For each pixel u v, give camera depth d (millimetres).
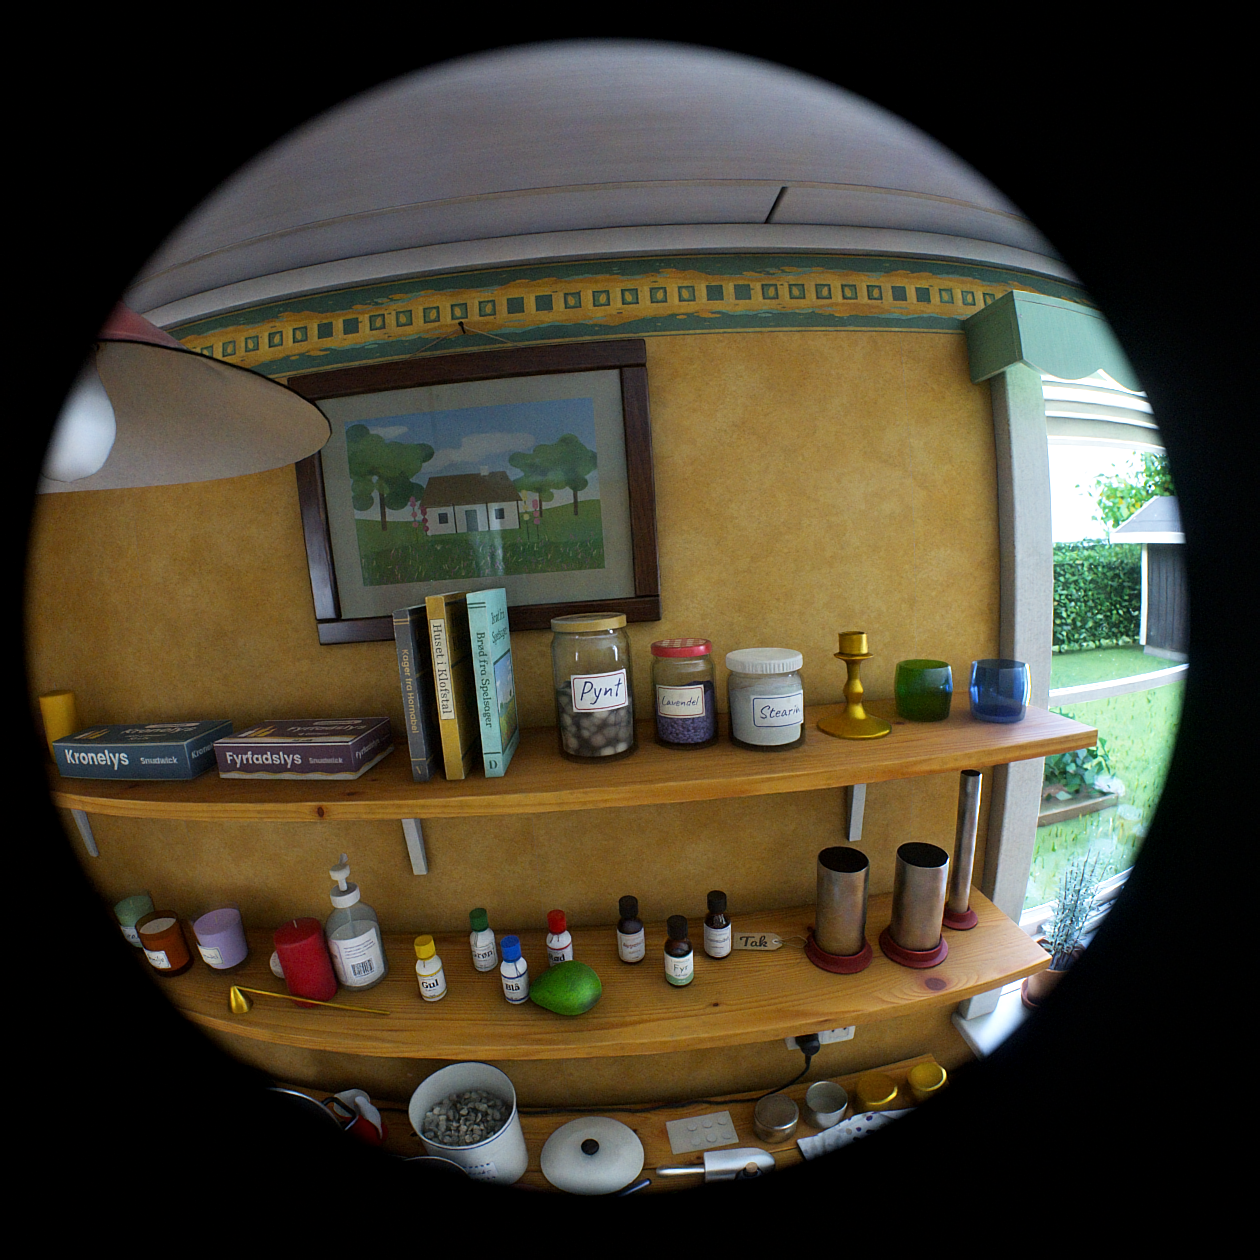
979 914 606
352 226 522
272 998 545
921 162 443
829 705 650
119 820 671
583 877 681
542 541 621
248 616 640
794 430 622
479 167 459
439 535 618
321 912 685
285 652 646
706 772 477
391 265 582
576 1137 631
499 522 616
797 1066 722
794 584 642
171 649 644
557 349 575
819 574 641
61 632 640
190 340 600
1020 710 550
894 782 671
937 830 680
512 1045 492
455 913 686
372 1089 724
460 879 680
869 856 682
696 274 600
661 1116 678
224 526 628
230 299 583
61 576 631
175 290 558
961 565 641
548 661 649
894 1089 614
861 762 466
